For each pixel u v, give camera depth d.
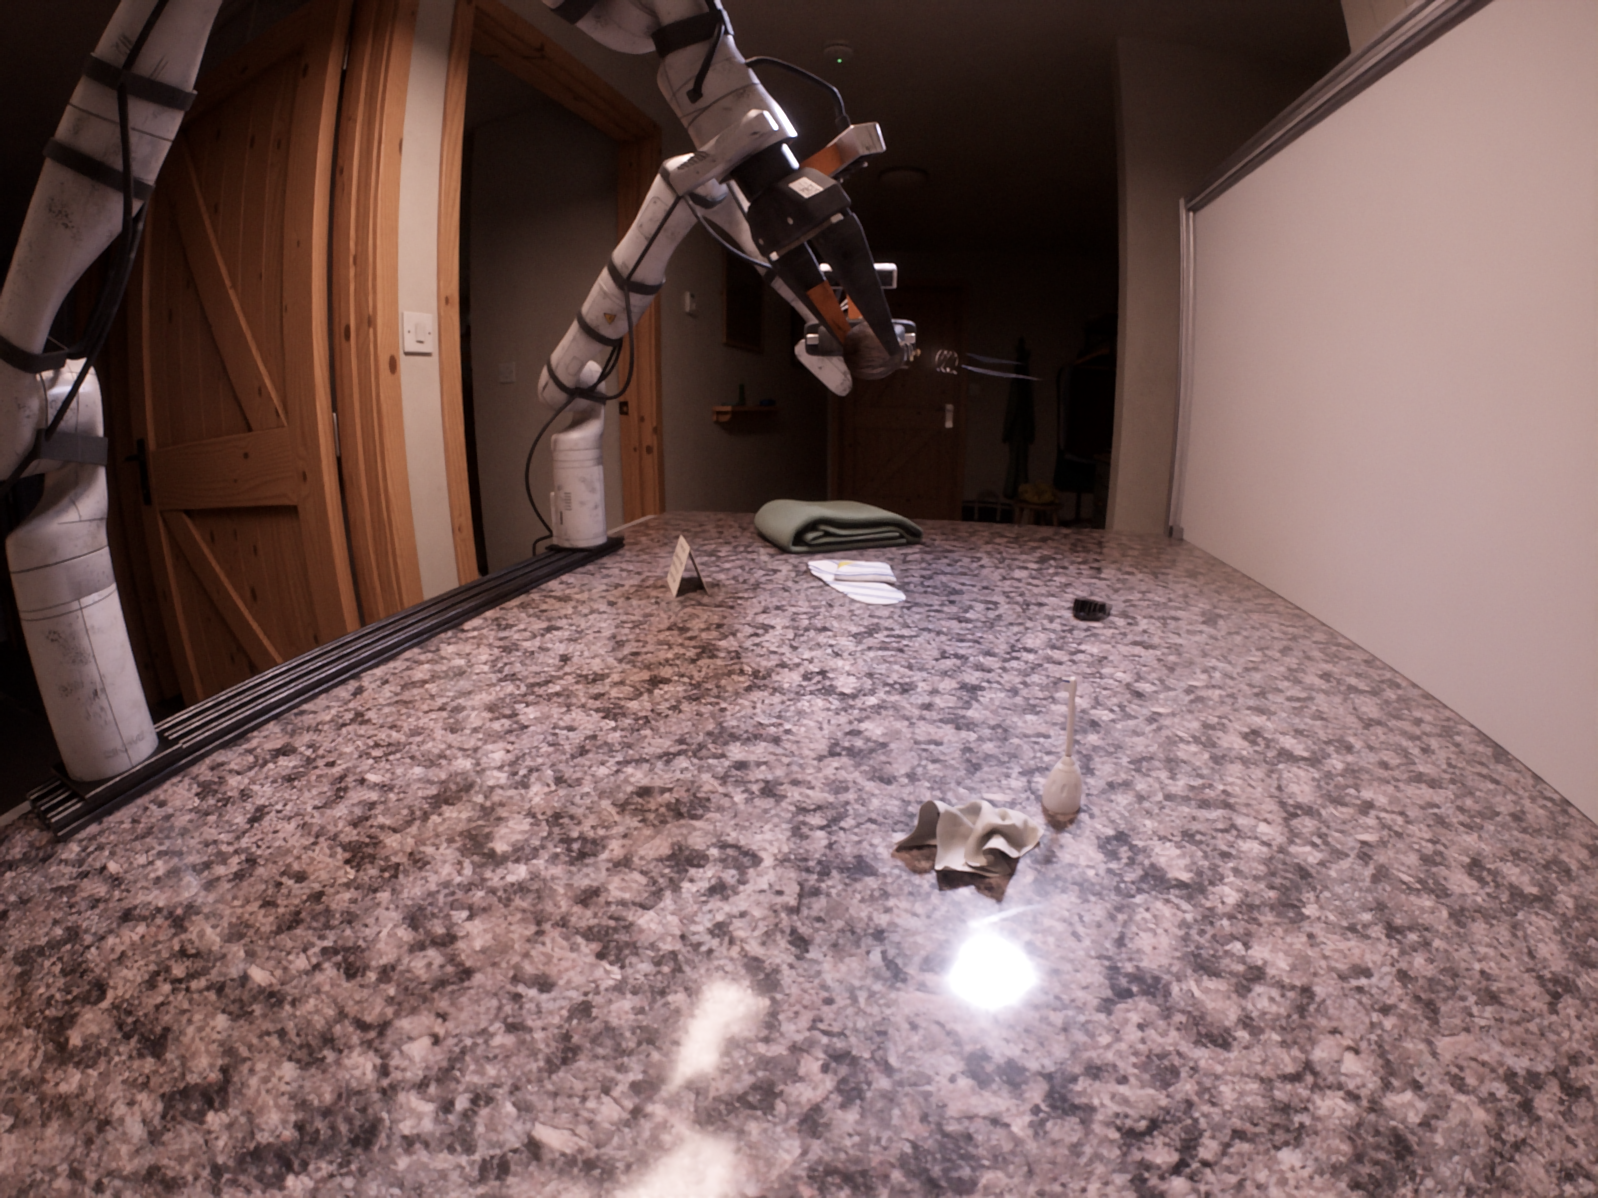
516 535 2.651
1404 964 0.230
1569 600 0.334
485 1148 0.180
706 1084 0.222
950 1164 0.185
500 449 2.558
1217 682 0.603
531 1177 0.172
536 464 2.536
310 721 0.502
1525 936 0.212
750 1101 0.215
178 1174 0.117
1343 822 0.358
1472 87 0.332
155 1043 0.170
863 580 0.969
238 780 0.396
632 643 0.724
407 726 0.510
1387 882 0.293
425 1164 0.166
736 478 3.242
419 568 1.258
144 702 0.371
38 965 0.171
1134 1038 0.232
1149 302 1.783
